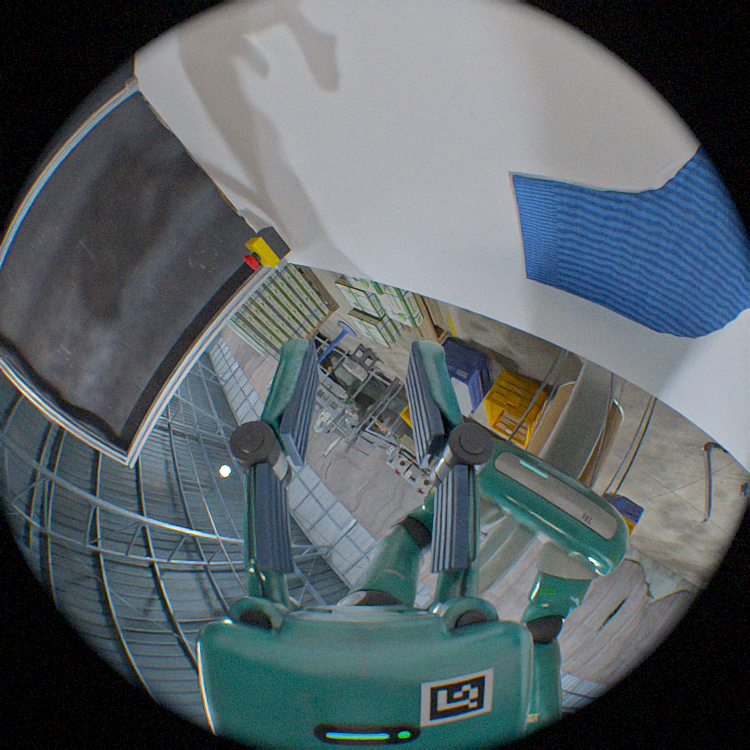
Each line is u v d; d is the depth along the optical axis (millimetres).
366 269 359
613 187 67
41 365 237
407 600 247
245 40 59
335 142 172
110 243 315
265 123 180
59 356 287
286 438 76
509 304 216
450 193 159
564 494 302
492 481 386
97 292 335
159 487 3838
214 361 12952
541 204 112
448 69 66
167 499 3730
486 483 393
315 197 274
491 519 427
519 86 55
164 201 367
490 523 431
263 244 449
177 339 526
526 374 1759
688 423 616
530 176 104
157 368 512
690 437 621
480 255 194
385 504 5287
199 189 406
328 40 64
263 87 126
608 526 240
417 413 98
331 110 136
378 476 5685
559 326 186
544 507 308
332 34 58
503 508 375
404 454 4526
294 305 3316
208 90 136
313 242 395
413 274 291
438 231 204
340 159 191
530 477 347
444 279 258
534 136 79
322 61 86
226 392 10690
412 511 519
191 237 470
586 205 88
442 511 71
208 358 13315
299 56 83
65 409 319
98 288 334
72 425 320
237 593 2889
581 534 255
